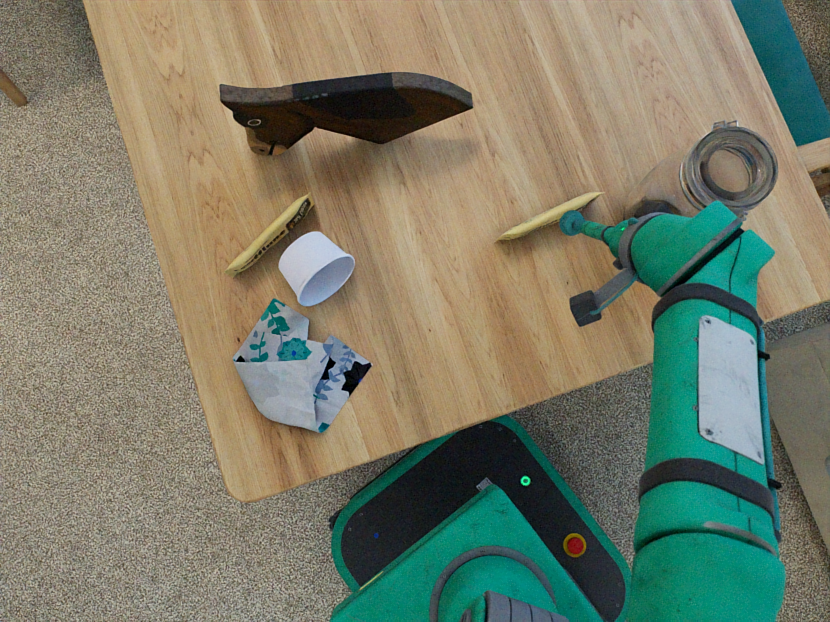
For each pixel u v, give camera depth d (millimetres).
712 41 1000
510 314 934
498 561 858
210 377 917
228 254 944
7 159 1754
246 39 994
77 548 1607
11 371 1670
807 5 1824
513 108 981
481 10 1004
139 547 1609
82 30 1812
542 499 1380
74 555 1605
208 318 929
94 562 1603
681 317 472
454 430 910
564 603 891
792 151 975
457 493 1380
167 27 995
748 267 497
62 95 1783
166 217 951
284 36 995
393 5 1004
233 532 1616
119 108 975
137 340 1685
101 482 1631
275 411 888
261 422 908
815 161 1073
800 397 1428
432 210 956
